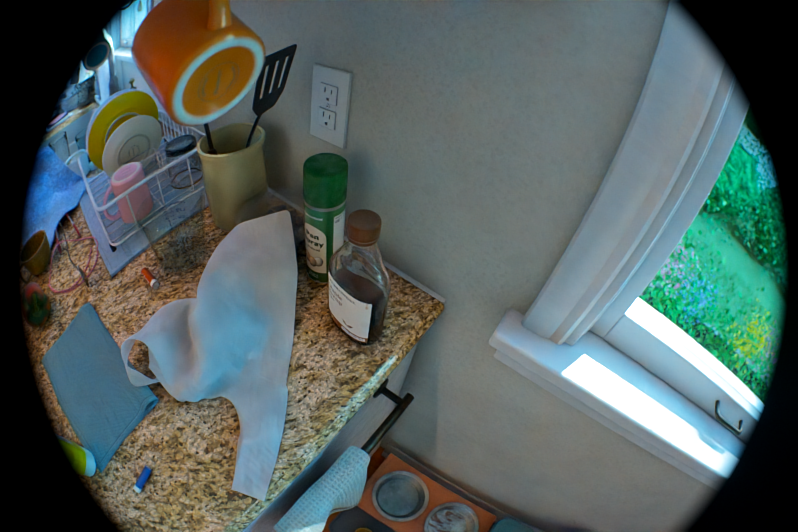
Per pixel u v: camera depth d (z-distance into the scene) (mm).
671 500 462
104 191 565
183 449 323
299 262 555
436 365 664
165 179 616
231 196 516
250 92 536
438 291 544
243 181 511
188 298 471
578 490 641
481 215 421
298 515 392
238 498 303
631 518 586
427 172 432
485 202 407
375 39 355
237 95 214
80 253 472
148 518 241
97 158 521
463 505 919
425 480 972
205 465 319
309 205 435
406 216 495
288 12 388
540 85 288
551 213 362
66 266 443
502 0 251
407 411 871
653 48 193
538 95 296
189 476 303
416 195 463
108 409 315
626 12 187
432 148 407
